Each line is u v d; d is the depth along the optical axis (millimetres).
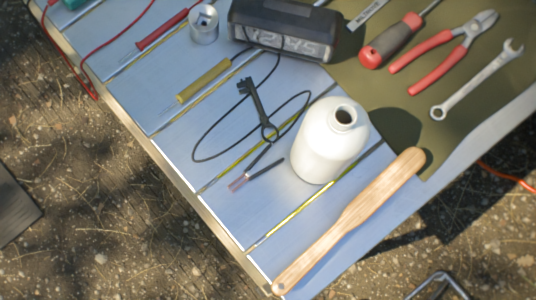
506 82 890
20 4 1627
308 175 826
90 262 1488
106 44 907
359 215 819
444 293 1467
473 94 887
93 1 926
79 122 1559
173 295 1472
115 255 1491
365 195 825
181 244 1488
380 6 911
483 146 874
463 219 1503
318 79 897
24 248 1495
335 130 693
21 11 1625
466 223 1496
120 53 908
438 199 1514
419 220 1503
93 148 1545
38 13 1400
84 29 917
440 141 873
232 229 853
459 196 1515
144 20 919
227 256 1487
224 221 856
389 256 1486
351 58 901
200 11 877
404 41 887
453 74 894
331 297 1467
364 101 886
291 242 849
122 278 1480
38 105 1567
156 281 1479
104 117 1562
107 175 1530
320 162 745
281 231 852
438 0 908
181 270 1482
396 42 877
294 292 835
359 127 699
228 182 867
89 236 1500
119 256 1491
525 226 1498
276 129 873
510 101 884
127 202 1515
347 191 863
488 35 904
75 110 1565
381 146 876
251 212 858
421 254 1485
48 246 1495
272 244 848
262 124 876
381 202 824
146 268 1484
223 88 896
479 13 901
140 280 1479
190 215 1509
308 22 830
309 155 749
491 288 1468
